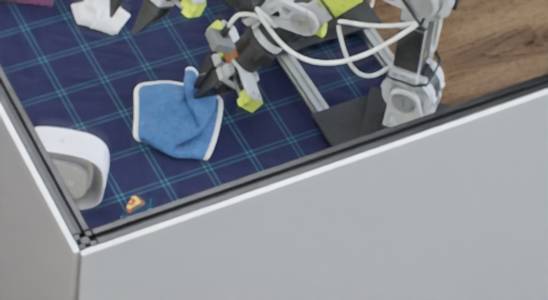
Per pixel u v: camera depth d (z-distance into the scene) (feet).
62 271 5.124
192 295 5.486
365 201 5.580
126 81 7.922
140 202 7.425
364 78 8.158
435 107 7.655
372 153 5.342
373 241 5.861
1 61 7.890
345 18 8.250
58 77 7.877
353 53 8.257
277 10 7.300
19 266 5.654
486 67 11.925
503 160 5.872
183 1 6.904
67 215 5.009
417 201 5.783
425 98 7.377
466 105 5.538
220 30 7.487
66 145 7.074
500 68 11.939
